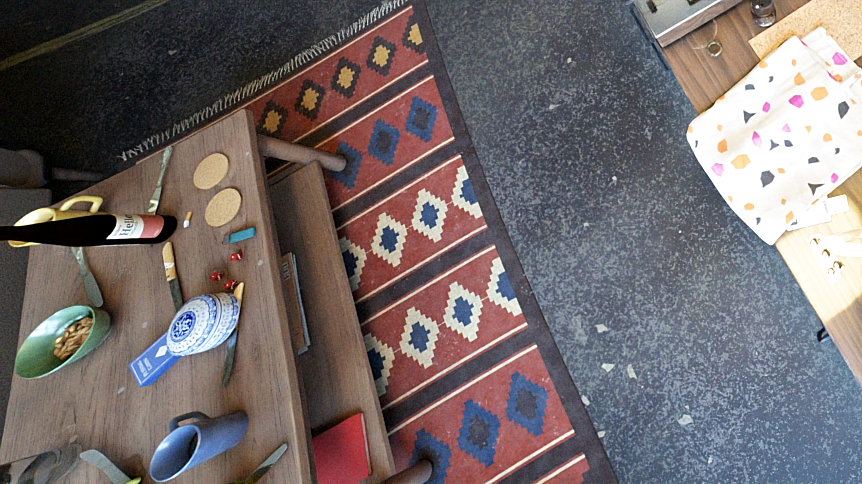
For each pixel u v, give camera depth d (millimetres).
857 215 823
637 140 1714
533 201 1659
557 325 1510
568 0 1928
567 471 1353
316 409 1319
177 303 1189
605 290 1542
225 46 1976
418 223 1647
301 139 1790
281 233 1512
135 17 2065
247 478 1042
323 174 1733
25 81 1977
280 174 1607
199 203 1289
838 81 896
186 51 1981
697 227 1598
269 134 1807
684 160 1679
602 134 1729
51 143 1863
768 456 1343
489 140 1746
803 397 1396
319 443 1277
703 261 1558
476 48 1883
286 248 1493
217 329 1120
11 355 1418
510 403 1427
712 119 887
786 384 1412
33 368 1129
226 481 1048
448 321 1525
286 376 1115
